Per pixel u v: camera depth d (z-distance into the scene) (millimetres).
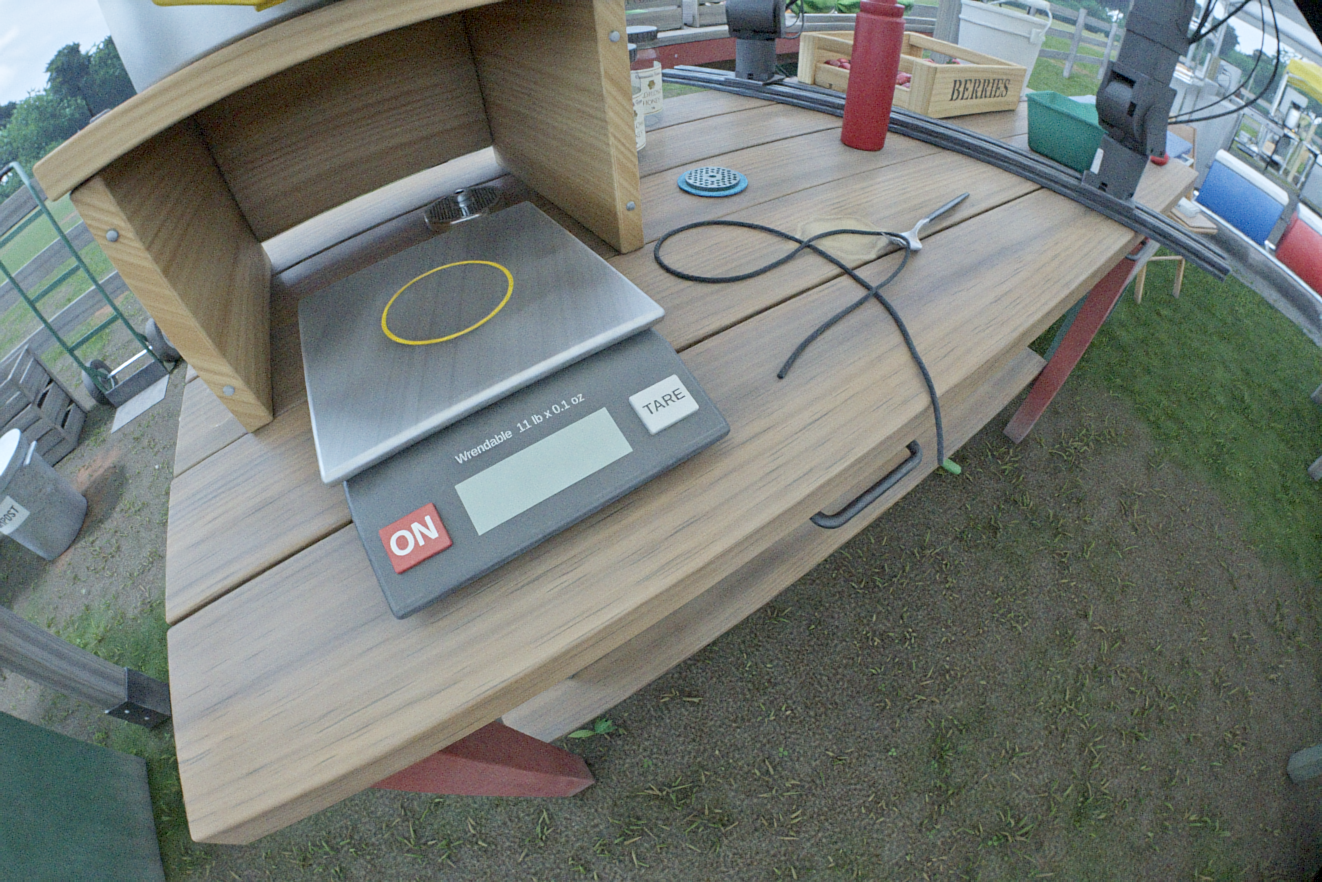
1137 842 608
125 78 37881
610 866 782
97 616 1142
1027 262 349
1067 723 810
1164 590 930
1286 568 848
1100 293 862
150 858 698
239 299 318
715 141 529
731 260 361
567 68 296
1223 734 669
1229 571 906
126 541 1323
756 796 840
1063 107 512
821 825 790
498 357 240
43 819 484
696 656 1024
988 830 721
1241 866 458
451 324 261
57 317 1803
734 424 264
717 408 246
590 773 880
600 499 223
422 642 204
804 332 306
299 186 418
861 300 316
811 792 831
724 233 387
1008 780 771
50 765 580
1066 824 684
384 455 214
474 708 192
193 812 153
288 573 229
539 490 221
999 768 790
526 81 358
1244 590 860
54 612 1149
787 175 459
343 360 254
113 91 37119
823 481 239
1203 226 1305
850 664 975
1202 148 2197
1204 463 1132
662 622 819
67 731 895
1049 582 1012
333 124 397
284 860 771
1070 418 1305
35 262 1558
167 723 947
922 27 1883
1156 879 541
